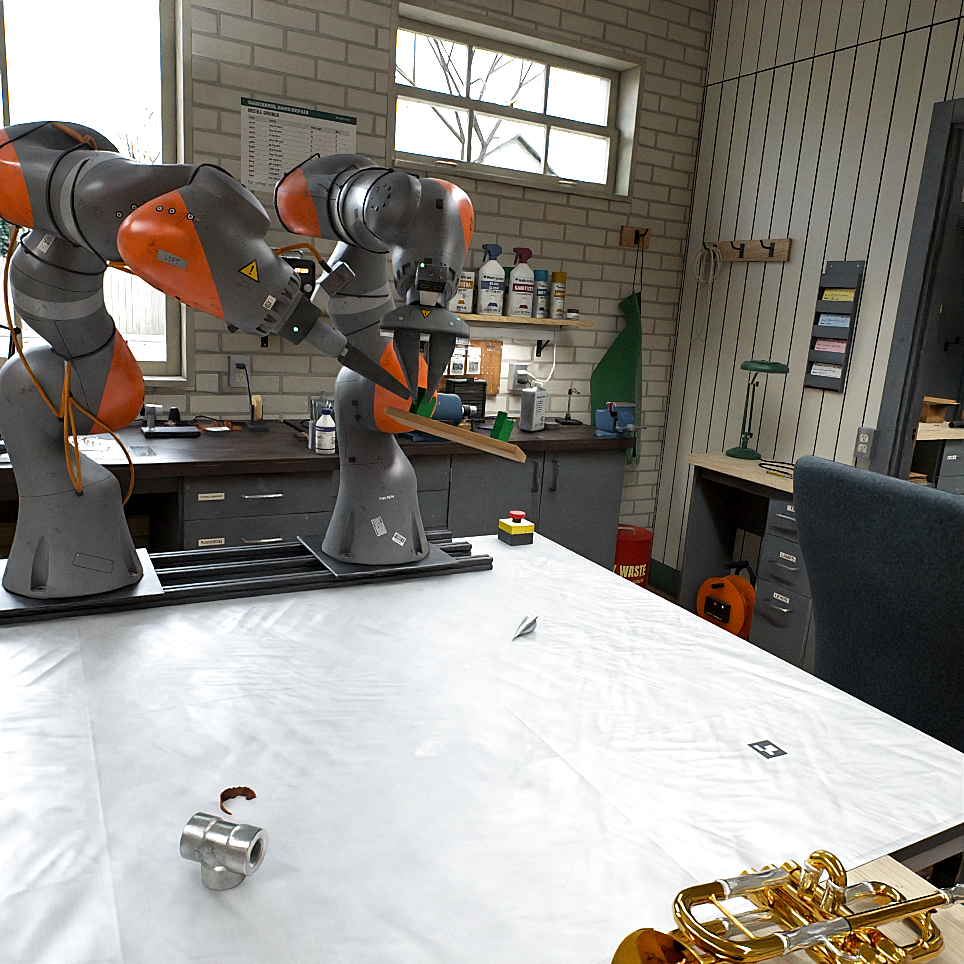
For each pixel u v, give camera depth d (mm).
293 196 1450
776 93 3360
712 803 1028
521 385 3537
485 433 3093
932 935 679
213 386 2954
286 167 2903
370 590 1686
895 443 2970
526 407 3191
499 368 3489
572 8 3303
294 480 2442
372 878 854
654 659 1446
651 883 876
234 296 962
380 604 1614
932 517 1384
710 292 3736
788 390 3378
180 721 1133
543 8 3242
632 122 3581
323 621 1511
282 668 1313
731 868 909
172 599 1533
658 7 3494
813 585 1805
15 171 1065
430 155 3255
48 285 1254
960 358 5553
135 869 843
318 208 1417
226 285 952
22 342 2722
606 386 3754
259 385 3035
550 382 3662
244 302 969
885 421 2983
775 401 3440
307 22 2831
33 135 1121
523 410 3200
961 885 686
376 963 746
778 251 3363
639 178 3646
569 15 3304
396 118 3155
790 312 3351
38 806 932
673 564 4041
